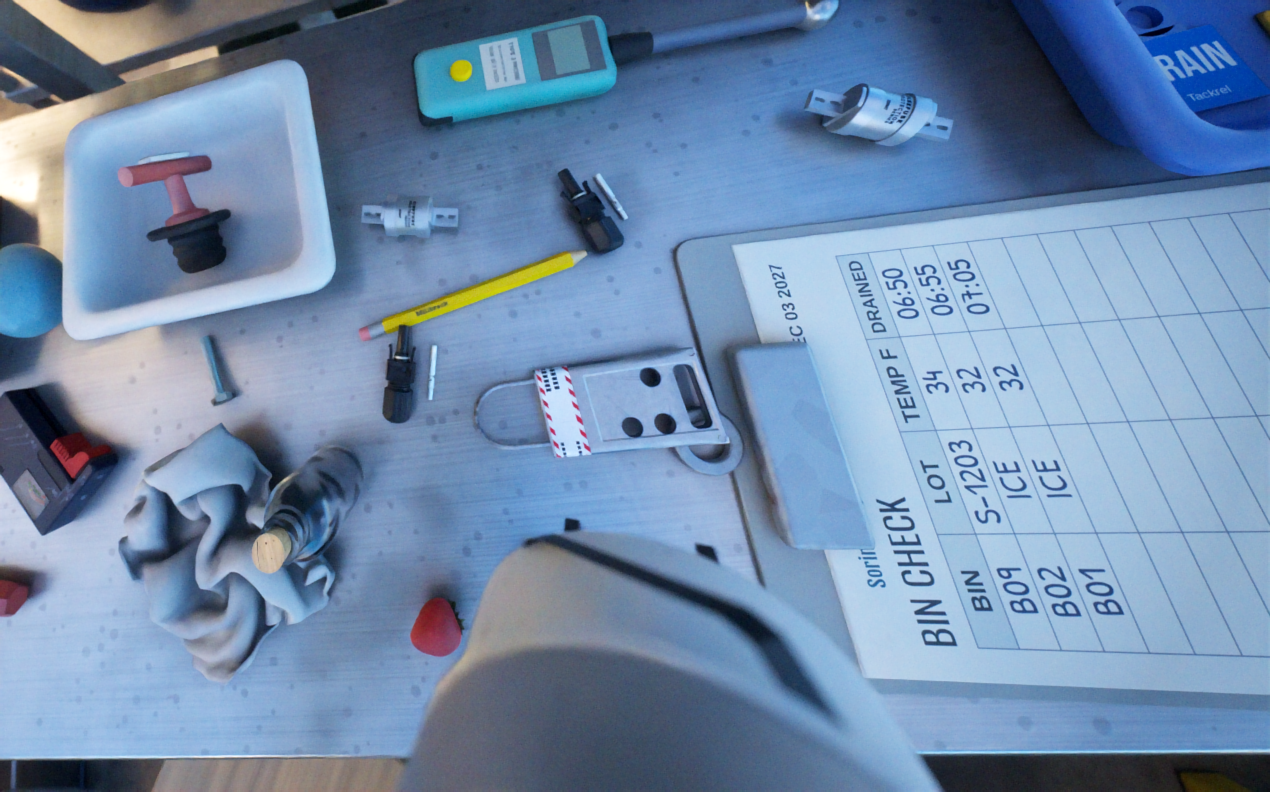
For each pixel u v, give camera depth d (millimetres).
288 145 334
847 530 207
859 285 238
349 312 300
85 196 315
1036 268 223
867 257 240
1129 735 186
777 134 268
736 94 278
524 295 278
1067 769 748
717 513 233
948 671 198
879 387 226
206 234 297
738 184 266
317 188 273
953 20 262
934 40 261
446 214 284
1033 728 192
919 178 247
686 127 280
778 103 272
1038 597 197
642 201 276
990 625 198
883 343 230
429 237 300
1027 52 250
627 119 289
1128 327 211
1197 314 207
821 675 69
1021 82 247
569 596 83
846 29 273
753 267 250
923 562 208
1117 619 191
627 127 288
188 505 276
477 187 301
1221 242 211
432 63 303
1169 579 190
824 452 216
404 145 319
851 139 259
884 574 210
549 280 277
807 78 272
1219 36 227
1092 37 214
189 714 265
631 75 295
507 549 249
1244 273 207
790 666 54
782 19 266
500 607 90
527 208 290
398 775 322
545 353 268
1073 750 189
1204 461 196
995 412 214
